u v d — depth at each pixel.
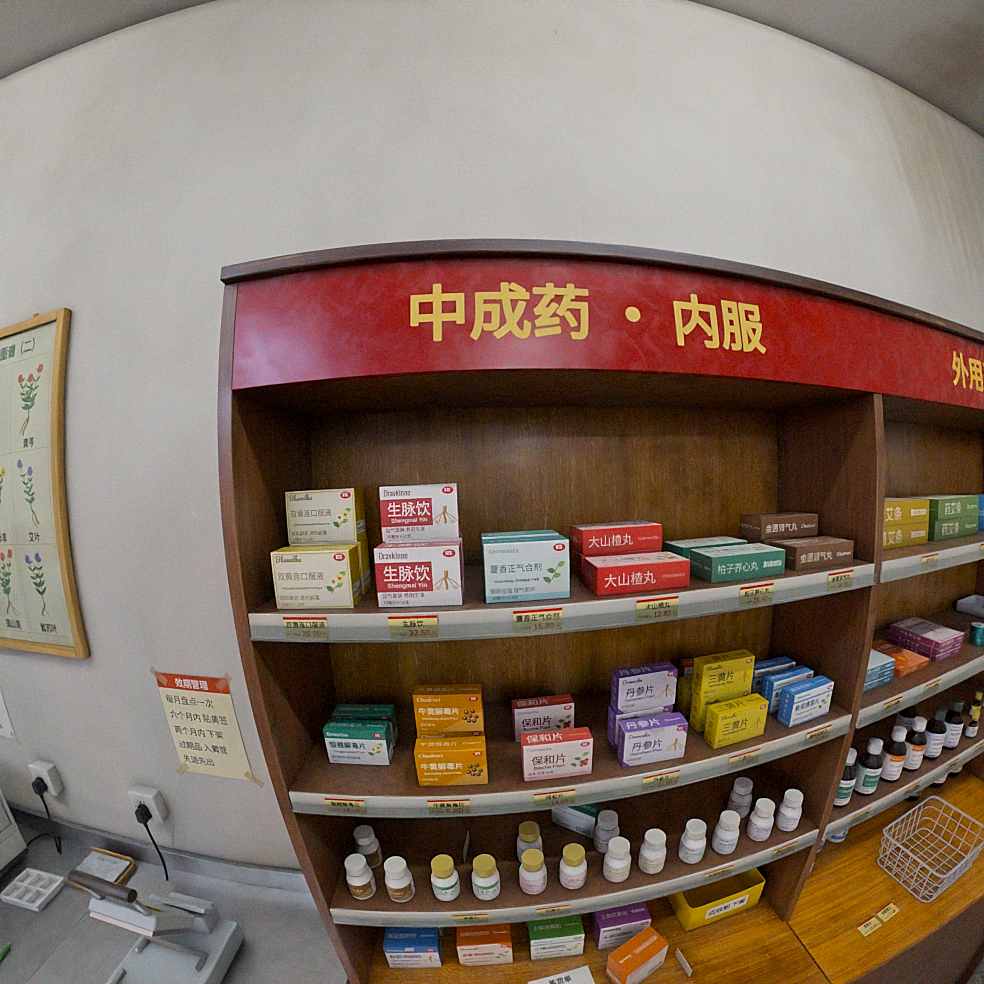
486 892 0.521
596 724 0.645
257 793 0.726
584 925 0.677
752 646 0.786
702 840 0.561
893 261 0.784
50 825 0.611
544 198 0.701
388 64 0.644
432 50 0.649
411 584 0.482
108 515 0.660
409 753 0.578
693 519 0.753
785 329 0.478
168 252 0.634
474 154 0.681
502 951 0.589
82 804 0.682
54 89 0.536
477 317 0.443
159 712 0.695
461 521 0.715
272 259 0.404
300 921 0.649
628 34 0.682
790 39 0.716
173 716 0.697
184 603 0.689
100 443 0.648
